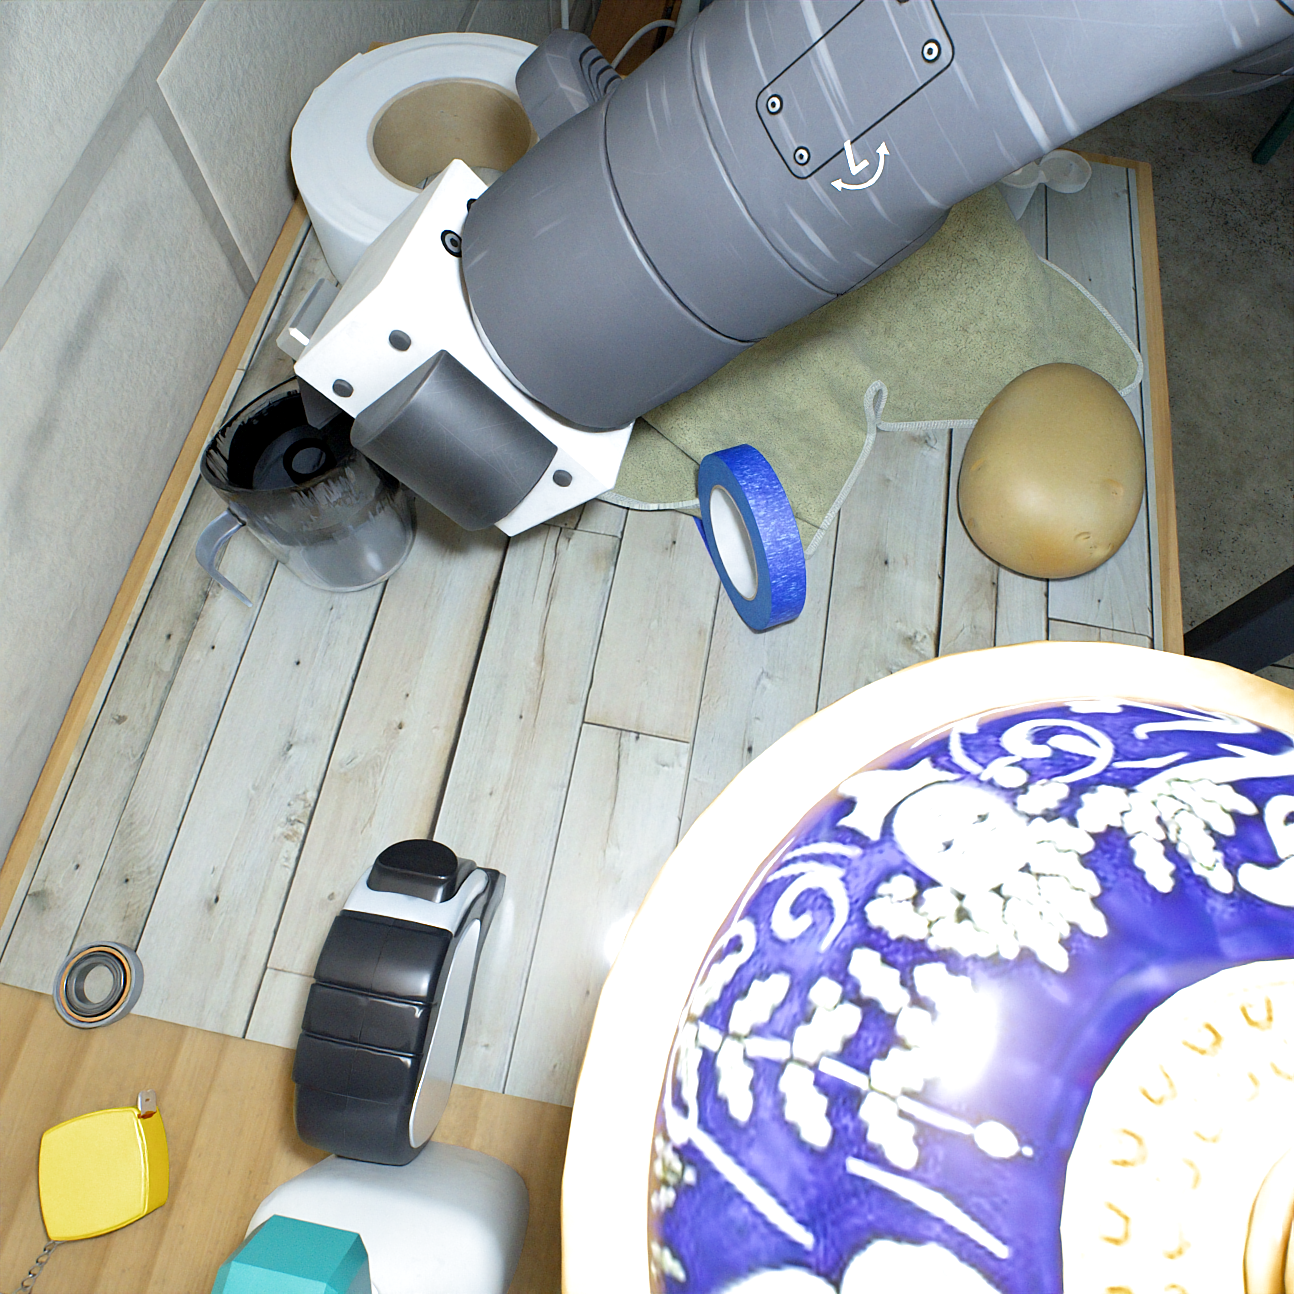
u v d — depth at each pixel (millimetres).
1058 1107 100
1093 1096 100
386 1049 242
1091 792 121
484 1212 241
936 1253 96
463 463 247
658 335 210
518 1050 318
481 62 431
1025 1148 98
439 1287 212
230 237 446
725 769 359
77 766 351
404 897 265
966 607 389
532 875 341
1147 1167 96
